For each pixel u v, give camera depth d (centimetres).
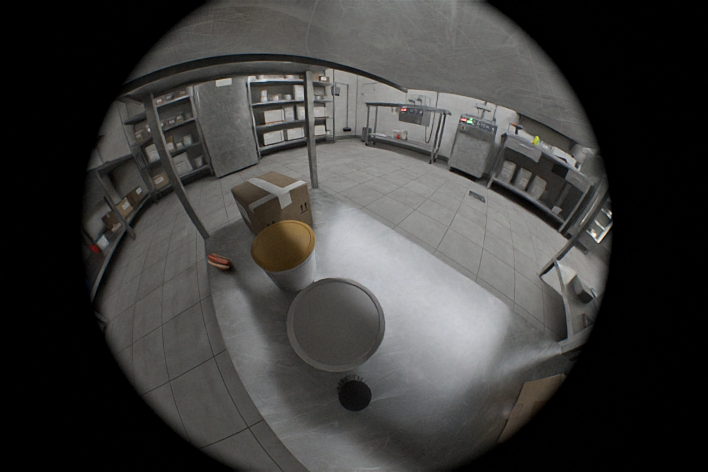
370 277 46.7
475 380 19.6
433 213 110.8
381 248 56.2
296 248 36.0
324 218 69.5
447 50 7.1
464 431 10.2
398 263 50.8
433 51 8.2
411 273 47.5
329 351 19.5
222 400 23.0
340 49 10.8
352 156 228.3
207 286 57.5
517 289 54.4
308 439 13.1
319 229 63.7
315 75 207.2
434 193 138.8
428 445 10.1
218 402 21.9
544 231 97.3
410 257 52.8
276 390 21.2
